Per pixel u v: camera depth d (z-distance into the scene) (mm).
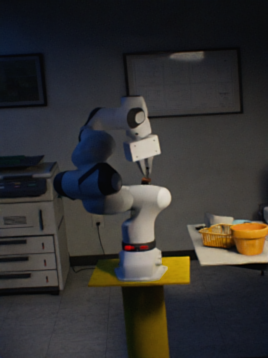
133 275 2732
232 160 5738
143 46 5548
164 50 5555
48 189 4999
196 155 5729
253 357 3874
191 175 5763
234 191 5791
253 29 5524
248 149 5720
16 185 4920
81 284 5431
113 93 5623
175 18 5505
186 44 5546
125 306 2857
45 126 5676
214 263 2967
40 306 4993
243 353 4038
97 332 4463
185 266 2877
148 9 5490
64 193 2513
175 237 5871
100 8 5487
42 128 5679
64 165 5742
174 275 2768
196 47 5551
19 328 4601
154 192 2721
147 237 2789
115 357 4077
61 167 5745
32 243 5064
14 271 5120
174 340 4274
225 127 5682
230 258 3011
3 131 5683
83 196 2503
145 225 2772
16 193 4859
